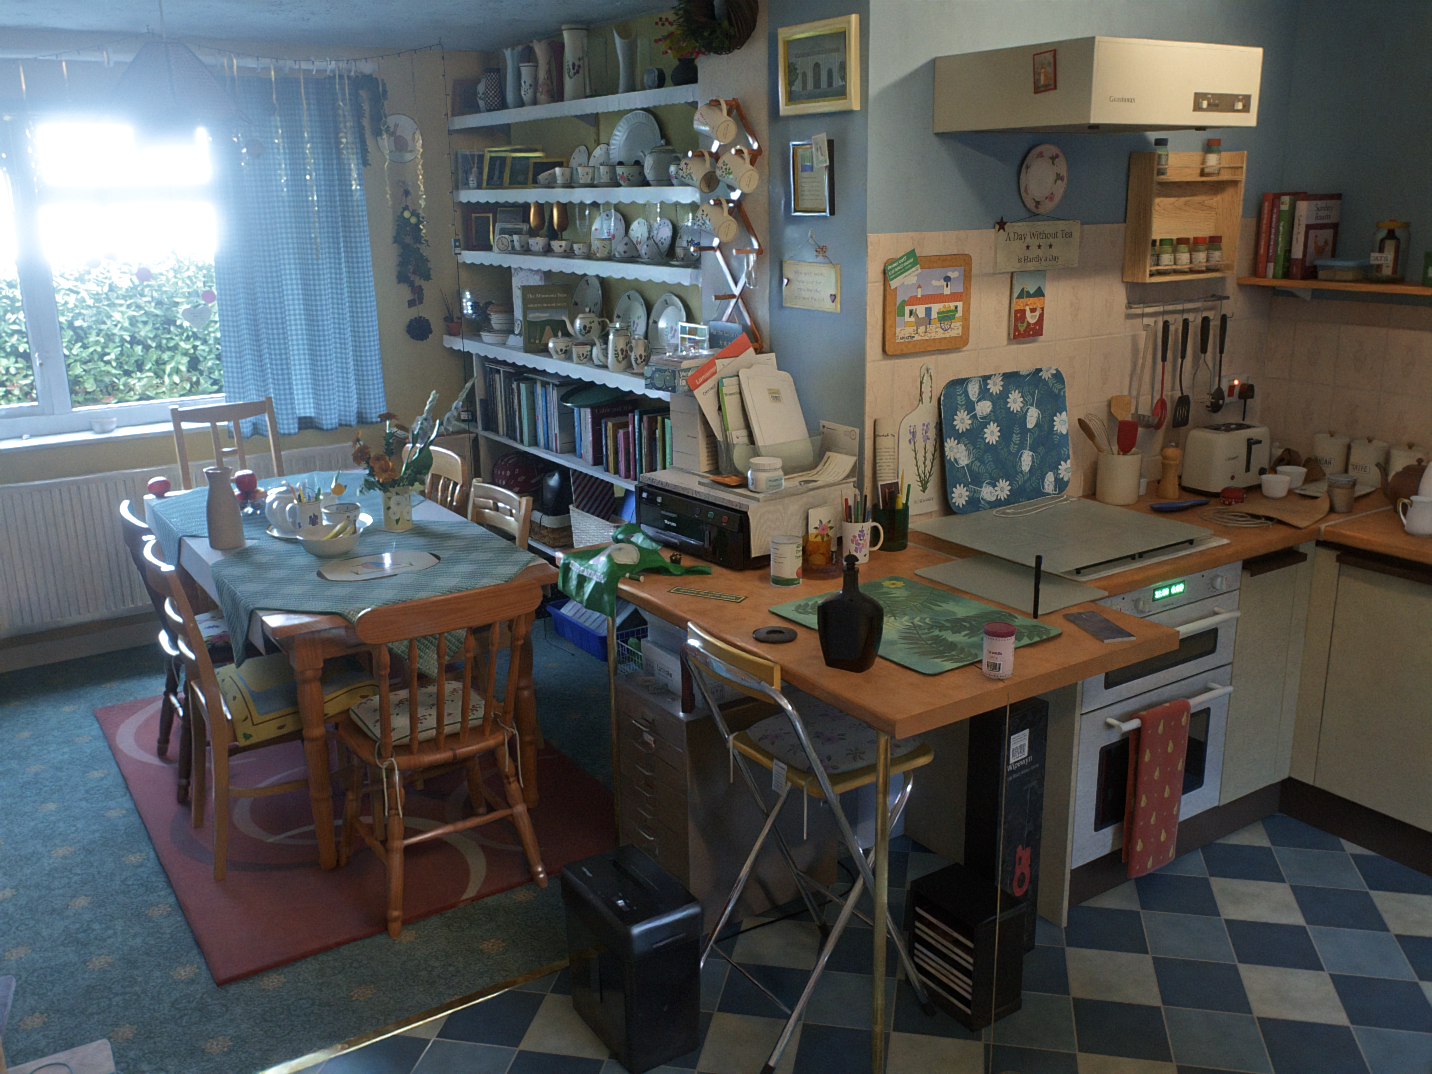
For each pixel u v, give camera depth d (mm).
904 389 3287
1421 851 3401
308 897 3369
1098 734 3096
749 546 3060
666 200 4160
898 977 3001
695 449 3341
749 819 3186
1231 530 3380
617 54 4694
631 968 2603
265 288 5157
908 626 2668
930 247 3233
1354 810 3545
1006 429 3496
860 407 3245
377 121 5305
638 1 4152
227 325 5137
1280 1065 2683
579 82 4638
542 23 4664
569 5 4217
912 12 3052
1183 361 3813
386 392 5660
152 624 5298
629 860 2832
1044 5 3284
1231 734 3429
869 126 3053
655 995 2652
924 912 2891
